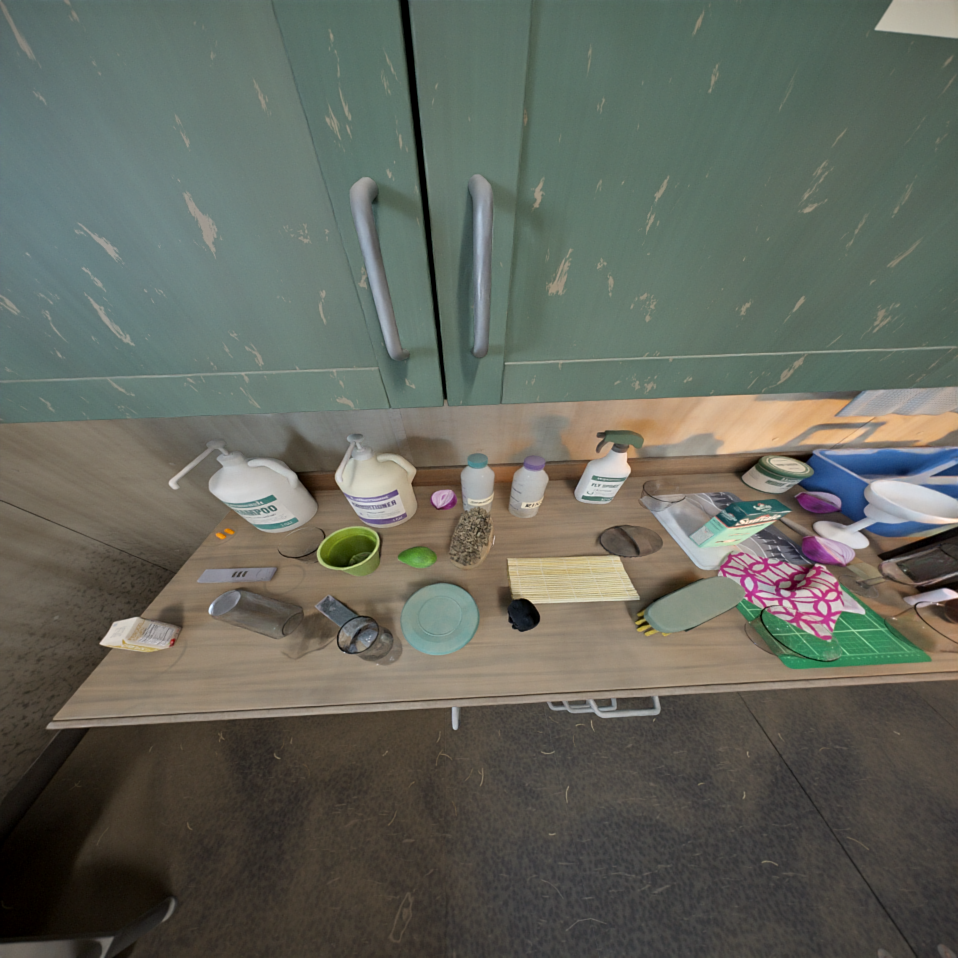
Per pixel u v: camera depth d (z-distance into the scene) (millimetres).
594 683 457
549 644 505
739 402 686
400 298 219
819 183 182
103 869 774
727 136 165
